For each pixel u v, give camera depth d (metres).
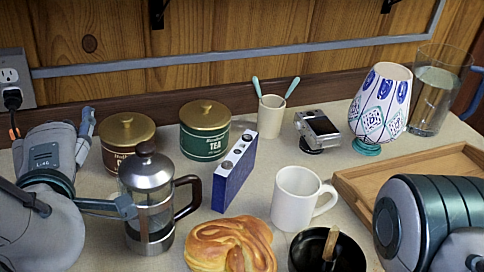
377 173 0.907
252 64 0.996
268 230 0.734
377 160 0.956
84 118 0.580
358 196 0.801
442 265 0.309
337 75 1.082
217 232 0.695
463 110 1.410
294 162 0.927
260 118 0.959
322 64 1.071
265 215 0.800
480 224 0.324
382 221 0.367
